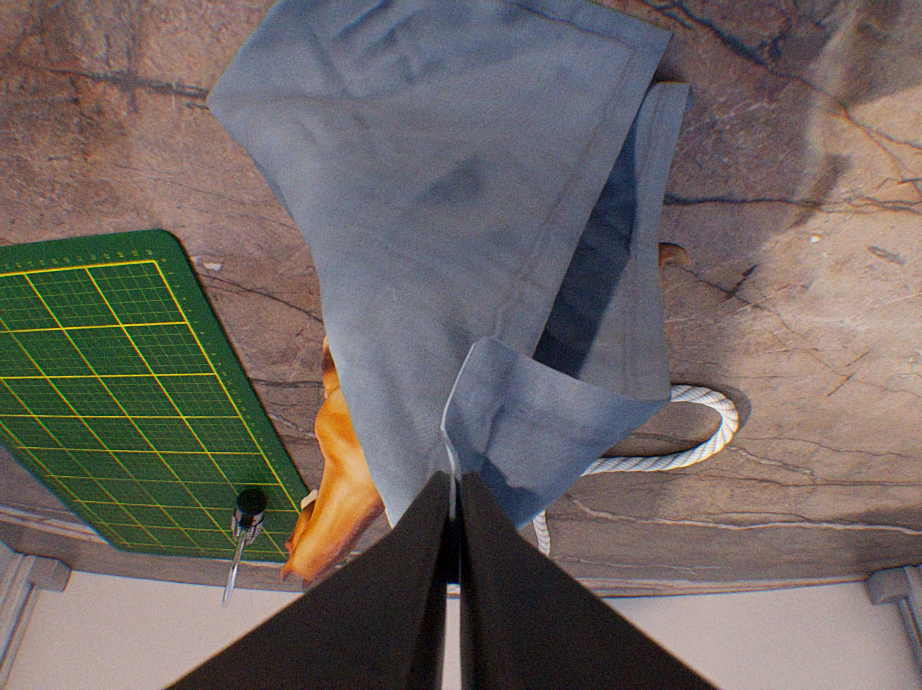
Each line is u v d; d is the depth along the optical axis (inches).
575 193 7.47
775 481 18.81
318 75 9.28
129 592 27.91
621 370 5.81
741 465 18.06
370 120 7.40
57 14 8.50
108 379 15.72
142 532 23.58
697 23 8.57
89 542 25.38
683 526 21.30
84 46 8.96
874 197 10.65
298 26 8.69
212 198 11.37
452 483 4.28
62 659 25.23
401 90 9.23
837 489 19.26
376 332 5.09
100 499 21.52
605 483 18.99
